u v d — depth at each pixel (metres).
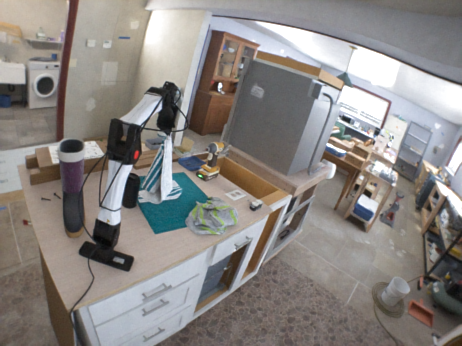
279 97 1.719
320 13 1.679
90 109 3.362
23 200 1.919
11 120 3.309
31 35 3.825
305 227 2.989
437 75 1.482
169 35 3.029
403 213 4.251
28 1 3.556
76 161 0.783
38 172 0.940
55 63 3.941
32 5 3.619
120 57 3.316
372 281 2.287
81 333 0.912
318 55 6.137
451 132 5.905
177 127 3.207
